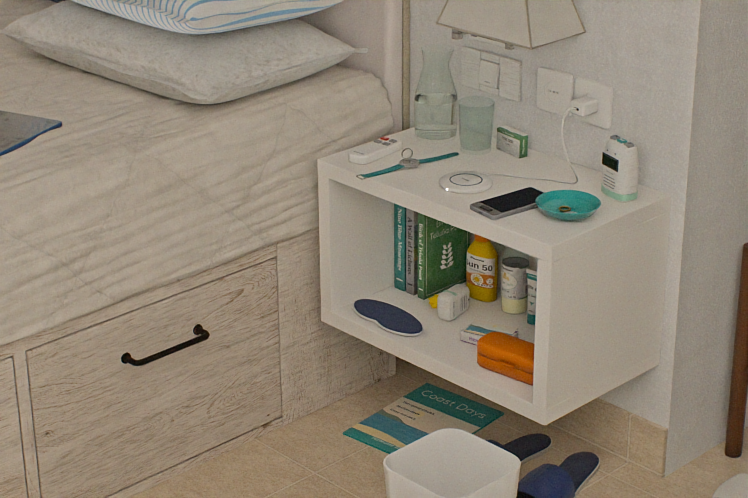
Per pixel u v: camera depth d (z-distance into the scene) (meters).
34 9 3.815
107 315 2.979
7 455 2.908
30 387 2.904
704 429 3.260
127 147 2.959
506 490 2.757
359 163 3.135
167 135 3.023
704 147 2.963
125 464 3.115
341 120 3.265
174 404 3.160
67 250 2.865
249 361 3.271
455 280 3.378
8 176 2.827
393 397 3.509
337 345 3.444
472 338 3.134
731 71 2.953
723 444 3.318
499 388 2.977
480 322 3.175
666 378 3.128
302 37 3.245
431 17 3.315
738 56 2.955
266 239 3.183
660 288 3.051
